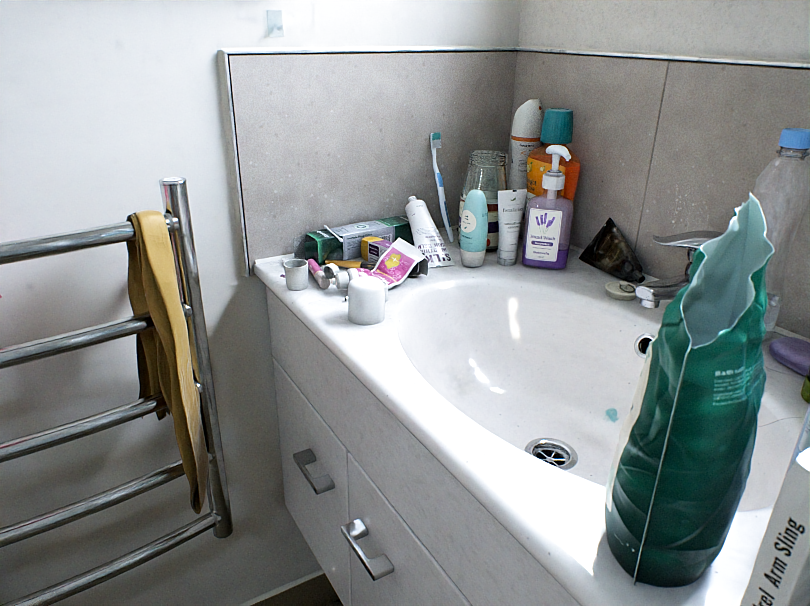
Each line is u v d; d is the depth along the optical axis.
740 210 0.379
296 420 0.961
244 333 0.987
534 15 1.003
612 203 0.931
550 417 0.796
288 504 1.117
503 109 1.072
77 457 0.922
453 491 0.563
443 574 0.618
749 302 0.340
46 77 0.729
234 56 0.818
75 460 0.922
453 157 1.056
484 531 0.529
